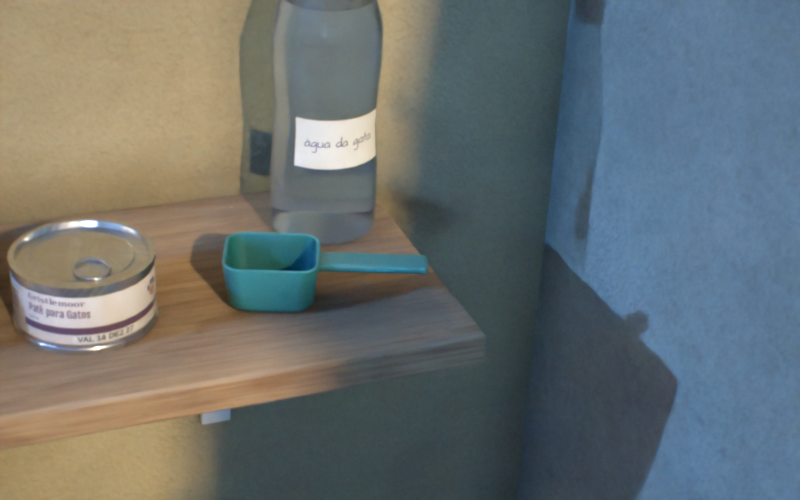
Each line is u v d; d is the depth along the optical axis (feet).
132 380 2.410
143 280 2.482
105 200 2.922
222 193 3.012
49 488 3.204
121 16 2.752
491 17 3.048
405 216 3.207
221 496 3.392
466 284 3.360
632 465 3.135
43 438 2.349
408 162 3.143
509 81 3.140
